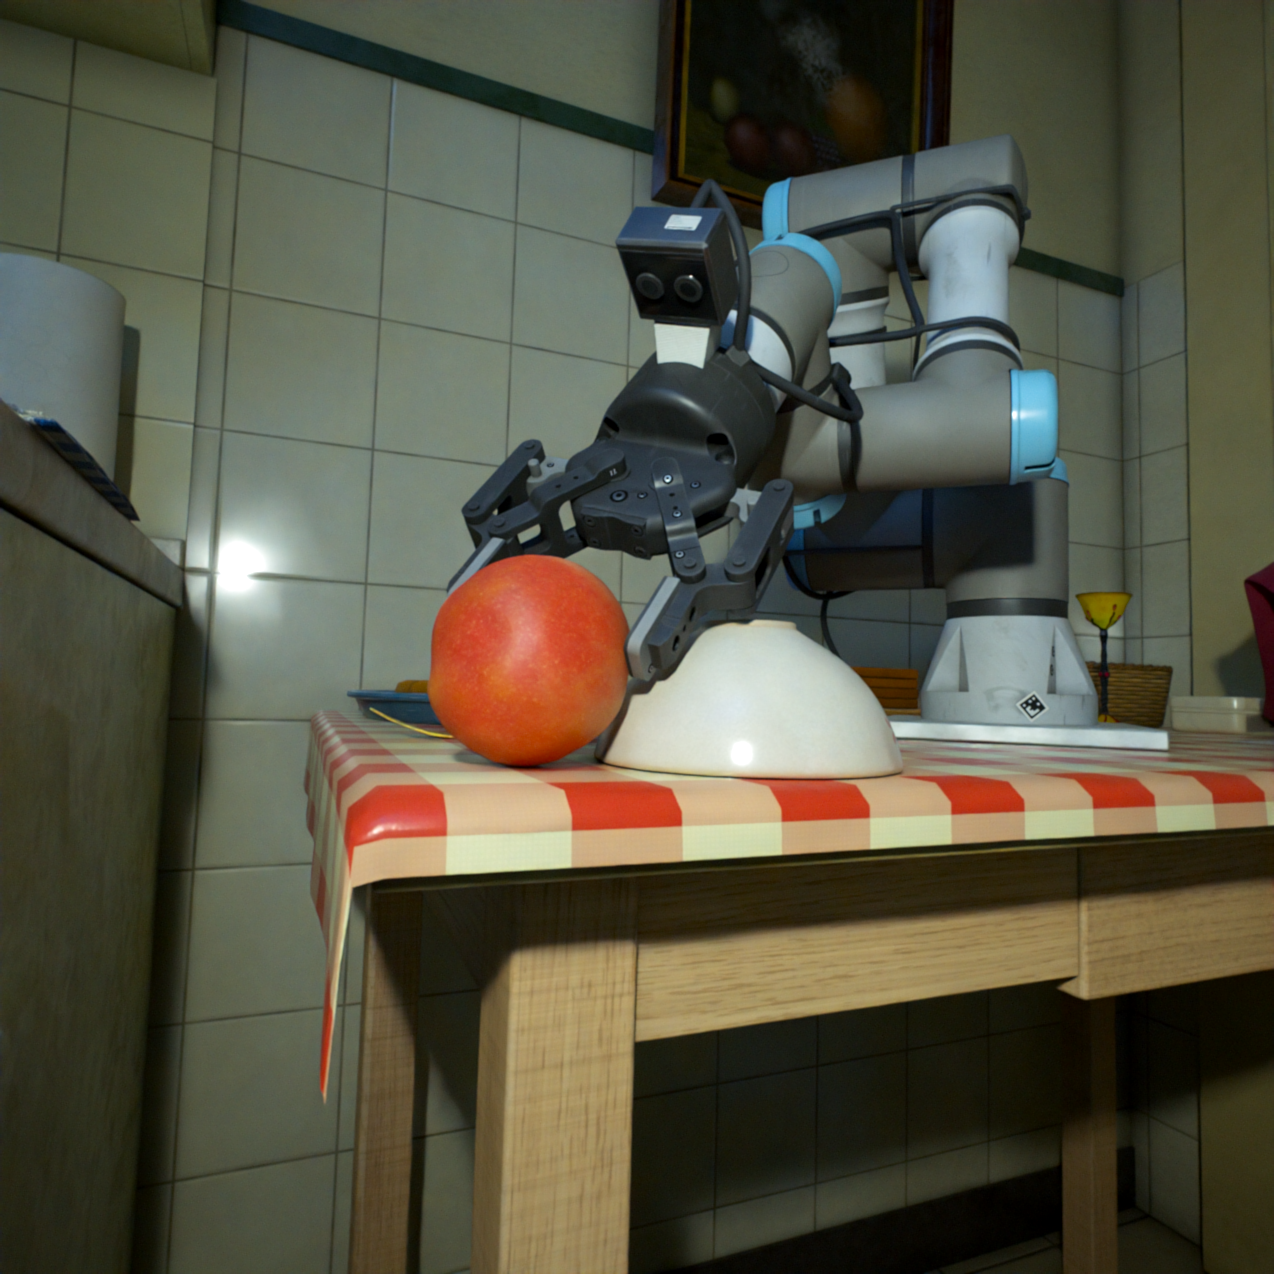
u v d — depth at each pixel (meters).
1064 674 0.609
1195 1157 1.217
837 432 0.481
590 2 1.044
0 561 0.340
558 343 1.003
